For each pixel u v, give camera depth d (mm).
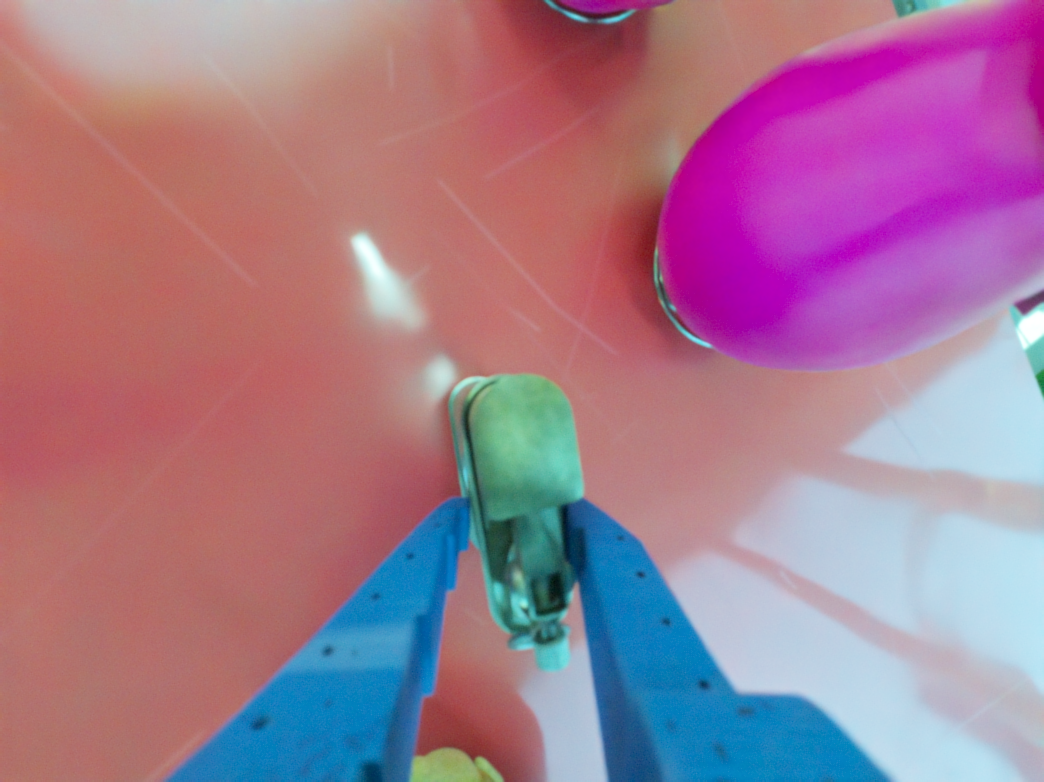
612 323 145
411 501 129
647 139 148
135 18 111
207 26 115
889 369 177
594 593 68
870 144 74
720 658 157
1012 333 195
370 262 125
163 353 113
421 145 129
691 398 153
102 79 109
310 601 122
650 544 149
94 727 109
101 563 109
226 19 116
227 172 116
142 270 111
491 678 135
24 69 105
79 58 108
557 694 141
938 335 90
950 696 187
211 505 116
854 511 172
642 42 147
